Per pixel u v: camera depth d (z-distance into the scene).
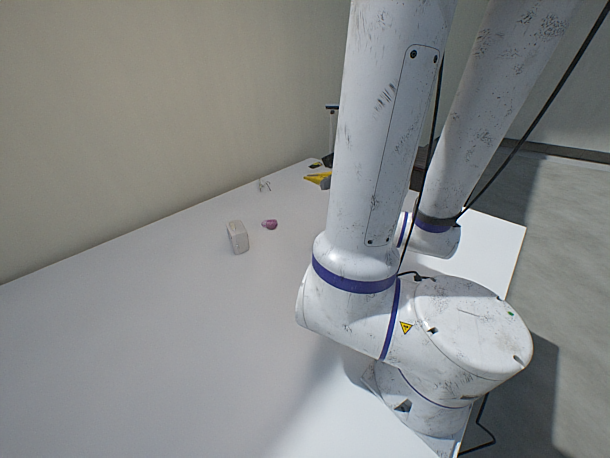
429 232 0.492
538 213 2.228
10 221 0.773
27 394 0.519
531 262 1.723
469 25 3.174
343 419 0.462
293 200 1.185
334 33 1.472
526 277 1.612
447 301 0.353
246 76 1.165
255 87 1.225
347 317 0.366
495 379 0.290
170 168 1.077
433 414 0.402
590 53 3.123
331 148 1.447
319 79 1.538
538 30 0.235
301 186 1.311
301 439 0.440
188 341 0.604
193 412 0.481
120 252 0.905
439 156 0.386
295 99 1.457
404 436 0.438
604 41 3.008
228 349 0.584
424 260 0.807
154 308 0.691
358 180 0.291
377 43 0.230
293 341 0.594
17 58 0.655
